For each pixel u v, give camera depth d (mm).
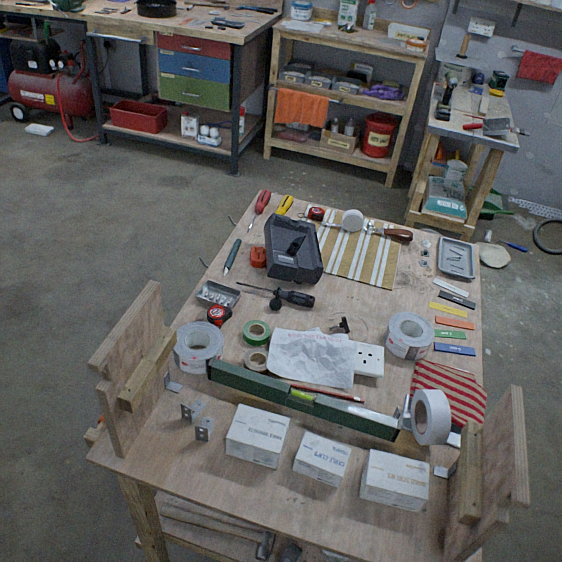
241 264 1271
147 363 798
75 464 1627
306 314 1155
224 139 3212
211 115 3489
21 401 1788
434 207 2589
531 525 1593
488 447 714
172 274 2401
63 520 1482
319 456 834
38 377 1876
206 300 1137
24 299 2182
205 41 2636
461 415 959
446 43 2823
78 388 1858
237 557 1186
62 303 2187
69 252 2456
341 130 3316
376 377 1009
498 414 713
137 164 3180
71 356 1970
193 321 1106
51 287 2257
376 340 1112
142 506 997
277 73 2987
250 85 3078
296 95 2942
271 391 940
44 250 2451
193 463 851
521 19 2606
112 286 2299
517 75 2742
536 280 2633
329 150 3201
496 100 2653
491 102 2616
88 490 1564
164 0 2841
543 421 1927
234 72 2717
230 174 3169
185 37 2655
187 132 3138
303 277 1212
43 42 3160
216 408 940
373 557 754
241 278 1230
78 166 3103
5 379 1852
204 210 2842
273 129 3369
